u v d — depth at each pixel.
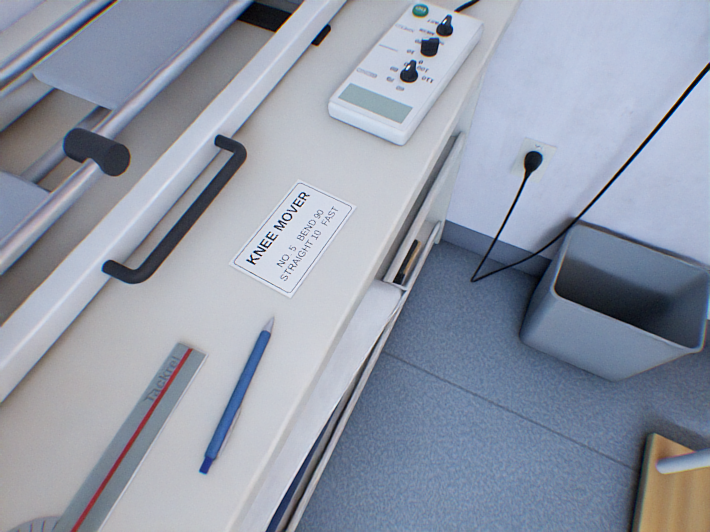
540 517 1.063
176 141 0.501
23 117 0.571
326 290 0.455
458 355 1.250
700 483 1.059
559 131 0.950
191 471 0.375
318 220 0.494
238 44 0.641
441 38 0.606
